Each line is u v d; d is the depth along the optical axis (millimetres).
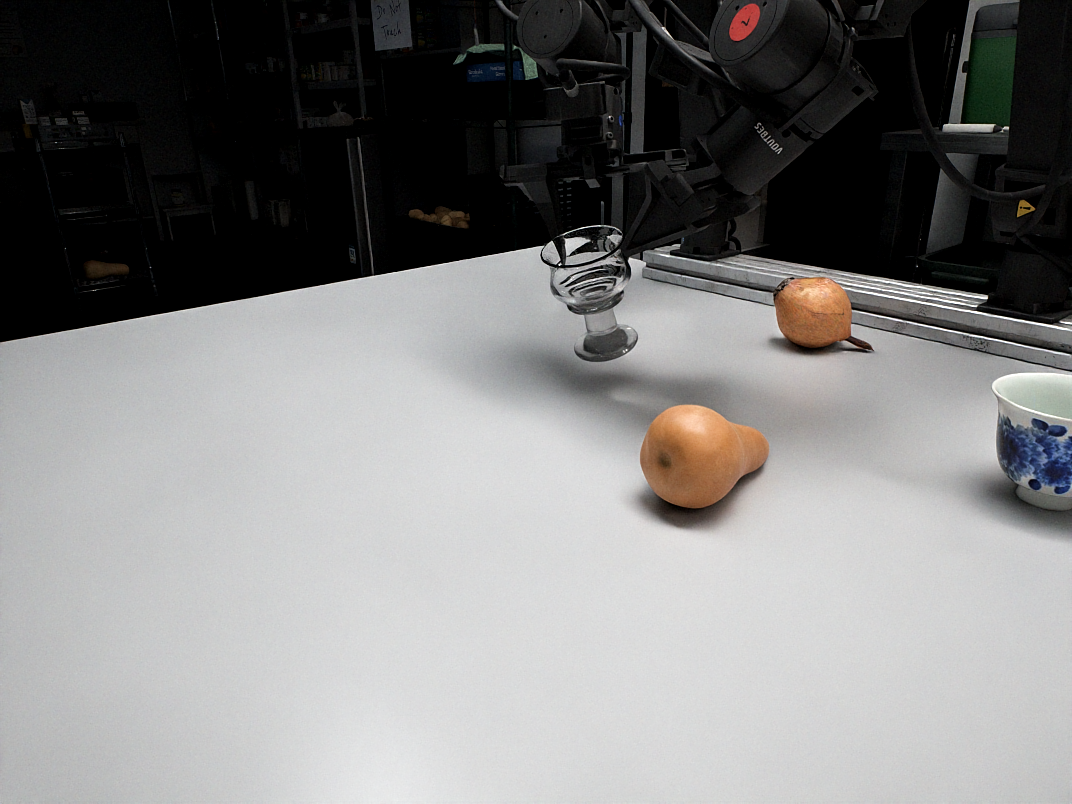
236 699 356
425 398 703
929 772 308
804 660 370
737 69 482
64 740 335
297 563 458
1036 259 731
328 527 496
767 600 414
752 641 384
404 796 304
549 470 563
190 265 5045
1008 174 706
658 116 3162
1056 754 315
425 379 750
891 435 603
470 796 303
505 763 318
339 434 633
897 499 511
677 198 539
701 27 891
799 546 461
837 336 782
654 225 589
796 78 485
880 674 360
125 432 648
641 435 615
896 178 1818
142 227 3929
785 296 788
